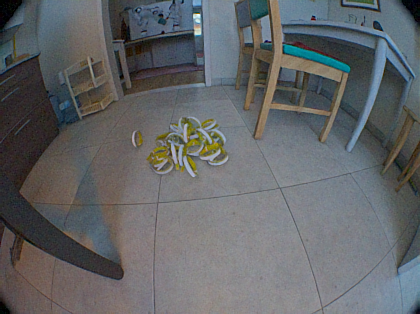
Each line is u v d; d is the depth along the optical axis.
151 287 0.310
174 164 0.652
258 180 0.576
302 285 0.291
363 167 0.596
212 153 0.620
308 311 0.228
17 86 0.331
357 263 0.283
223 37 1.149
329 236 0.382
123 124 0.967
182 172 0.617
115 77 1.296
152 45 2.763
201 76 1.890
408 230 0.253
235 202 0.510
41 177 0.603
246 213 0.478
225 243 0.410
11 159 0.394
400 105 0.456
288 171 0.603
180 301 0.288
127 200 0.519
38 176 0.609
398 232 0.282
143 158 0.688
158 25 2.327
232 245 0.404
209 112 1.007
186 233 0.435
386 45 0.201
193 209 0.496
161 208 0.498
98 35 0.866
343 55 0.951
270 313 0.251
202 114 0.988
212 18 0.999
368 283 0.211
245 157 0.671
